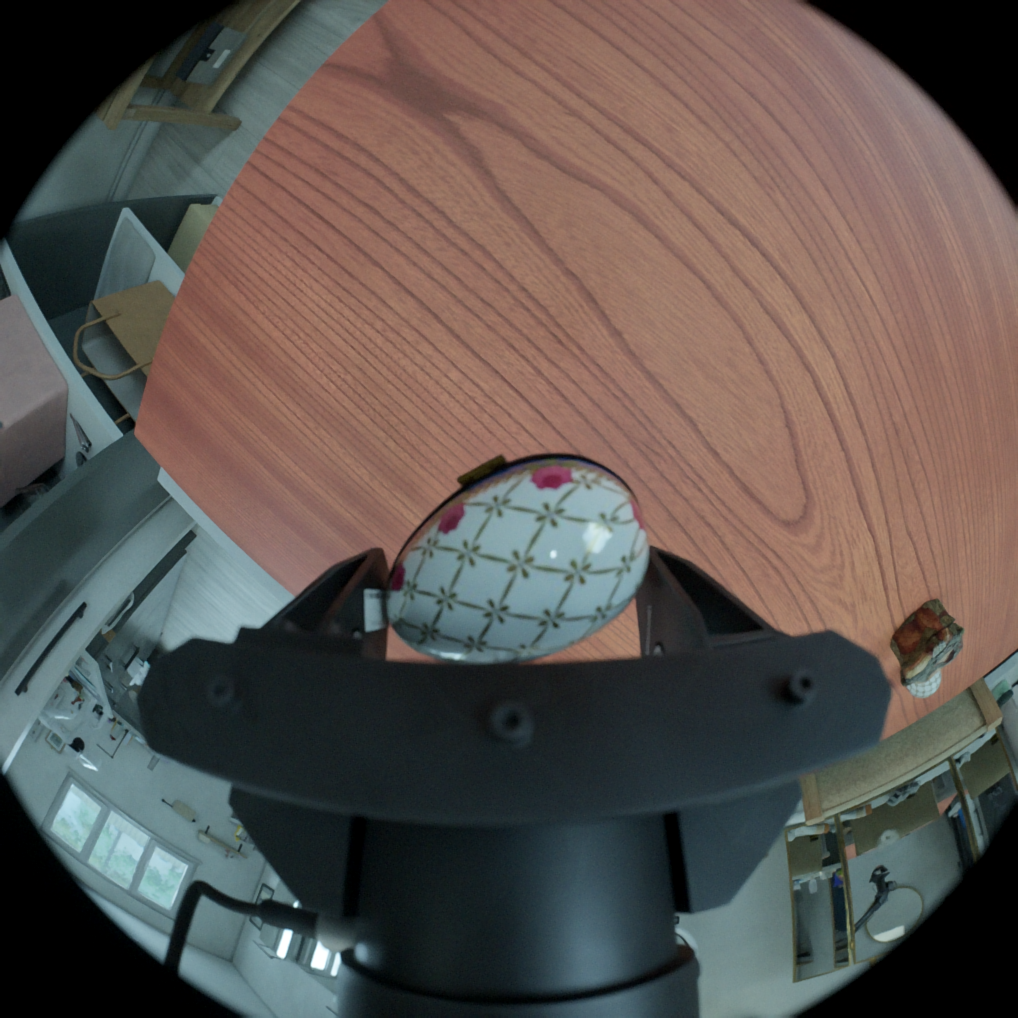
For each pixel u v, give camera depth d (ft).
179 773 9.105
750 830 0.176
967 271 0.466
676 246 0.640
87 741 5.407
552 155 0.578
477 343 0.799
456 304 0.760
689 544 0.986
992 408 0.608
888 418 0.719
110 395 2.112
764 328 0.690
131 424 2.217
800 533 0.922
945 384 0.630
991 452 0.668
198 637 0.166
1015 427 0.602
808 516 0.893
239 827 9.031
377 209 0.662
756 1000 1.588
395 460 0.971
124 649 4.525
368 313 0.786
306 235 0.696
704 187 0.566
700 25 0.357
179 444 1.042
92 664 3.087
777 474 0.850
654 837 0.170
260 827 0.174
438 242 0.694
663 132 0.520
